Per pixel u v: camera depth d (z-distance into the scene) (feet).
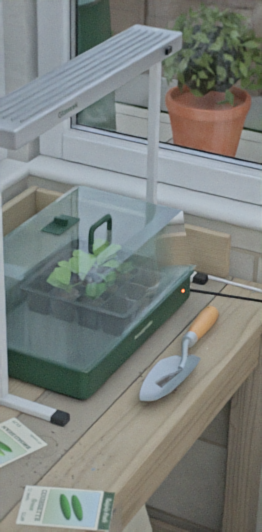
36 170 7.697
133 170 7.560
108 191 7.486
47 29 7.430
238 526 7.757
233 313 6.832
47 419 5.861
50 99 5.584
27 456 5.616
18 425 5.801
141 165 7.515
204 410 6.457
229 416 7.816
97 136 7.645
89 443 5.715
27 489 5.393
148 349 6.472
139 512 7.839
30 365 6.065
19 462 5.575
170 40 6.446
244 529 7.742
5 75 7.690
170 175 7.442
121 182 7.507
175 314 6.809
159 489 8.388
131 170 7.567
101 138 7.629
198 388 6.148
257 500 7.787
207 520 8.291
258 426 7.401
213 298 6.996
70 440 5.733
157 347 6.492
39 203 7.638
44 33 7.453
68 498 5.339
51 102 5.511
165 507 8.432
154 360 6.393
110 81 5.925
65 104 5.572
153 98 6.756
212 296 7.002
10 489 5.399
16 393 6.076
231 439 7.483
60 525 5.181
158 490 8.397
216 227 7.256
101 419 5.891
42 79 5.829
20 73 7.627
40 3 7.376
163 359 6.351
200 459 8.090
